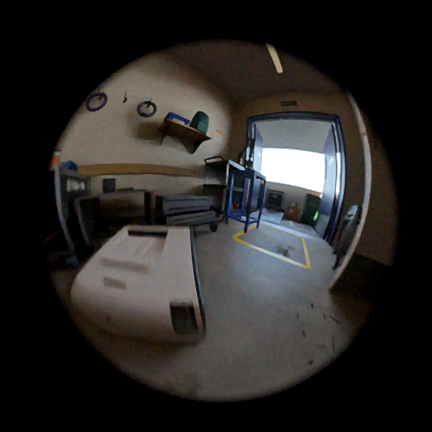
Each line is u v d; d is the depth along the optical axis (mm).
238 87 834
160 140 807
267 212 2440
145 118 526
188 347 131
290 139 1934
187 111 833
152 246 301
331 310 152
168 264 235
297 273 493
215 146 1481
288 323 198
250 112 1263
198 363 84
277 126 1601
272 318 241
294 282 422
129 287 126
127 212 791
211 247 788
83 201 207
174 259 260
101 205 518
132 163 665
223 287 425
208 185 1438
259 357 97
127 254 209
